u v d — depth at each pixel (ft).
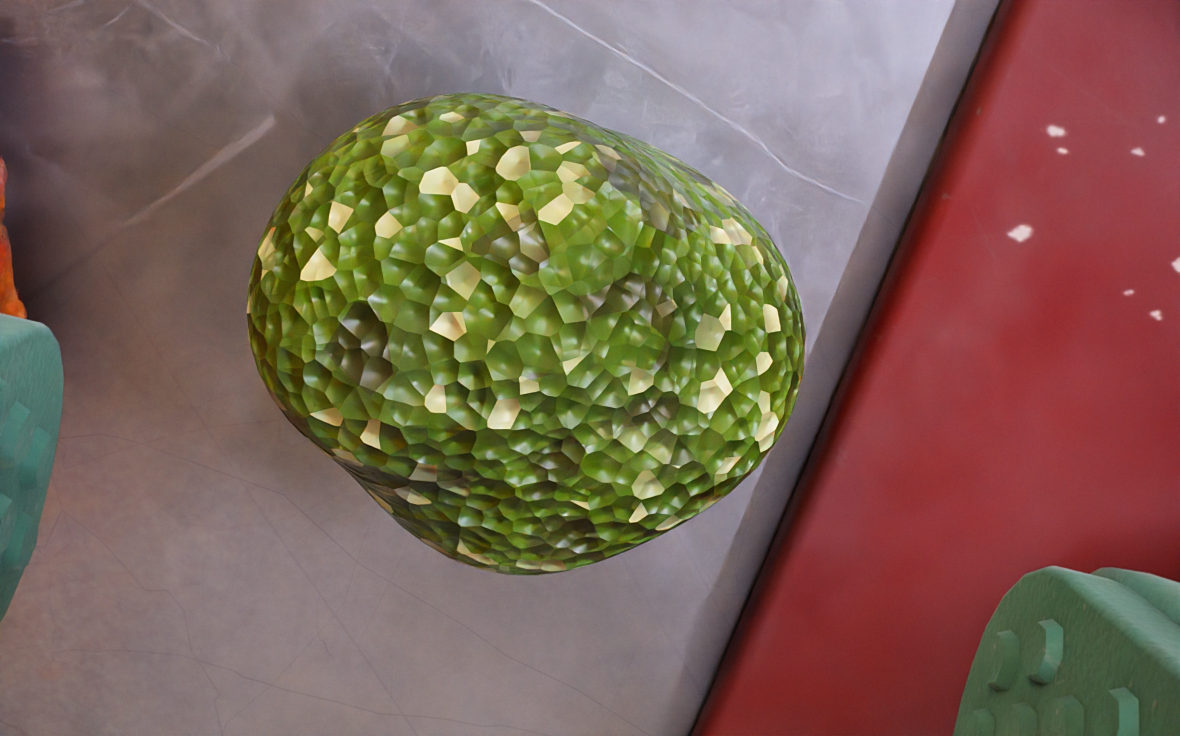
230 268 0.700
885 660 0.764
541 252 0.529
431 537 0.599
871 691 0.772
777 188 0.689
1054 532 0.736
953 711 0.778
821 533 0.733
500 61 0.663
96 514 0.752
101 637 0.781
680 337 0.554
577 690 0.800
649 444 0.561
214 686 0.795
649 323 0.544
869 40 0.662
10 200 0.685
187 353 0.717
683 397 0.559
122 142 0.675
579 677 0.797
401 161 0.550
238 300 0.707
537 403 0.538
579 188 0.538
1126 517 0.733
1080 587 0.221
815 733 0.782
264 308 0.552
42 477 0.230
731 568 0.771
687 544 0.765
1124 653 0.202
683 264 0.556
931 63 0.667
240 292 0.705
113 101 0.667
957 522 0.732
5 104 0.667
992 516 0.731
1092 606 0.215
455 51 0.661
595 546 0.592
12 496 0.224
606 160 0.550
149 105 0.668
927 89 0.672
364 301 0.534
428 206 0.539
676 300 0.552
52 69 0.661
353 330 0.534
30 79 0.663
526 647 0.789
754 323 0.576
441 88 0.668
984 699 0.245
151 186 0.683
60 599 0.771
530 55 0.662
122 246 0.695
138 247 0.695
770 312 0.583
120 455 0.739
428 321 0.530
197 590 0.771
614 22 0.657
